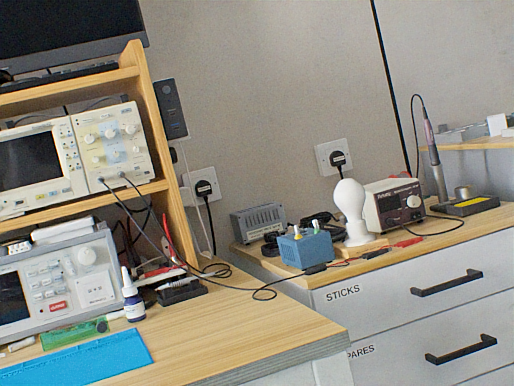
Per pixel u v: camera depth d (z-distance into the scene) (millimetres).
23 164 1339
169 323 1189
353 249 1327
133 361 1021
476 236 1344
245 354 940
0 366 1178
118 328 1238
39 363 1129
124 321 1278
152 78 1784
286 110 1881
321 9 1896
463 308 1347
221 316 1154
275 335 989
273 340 969
